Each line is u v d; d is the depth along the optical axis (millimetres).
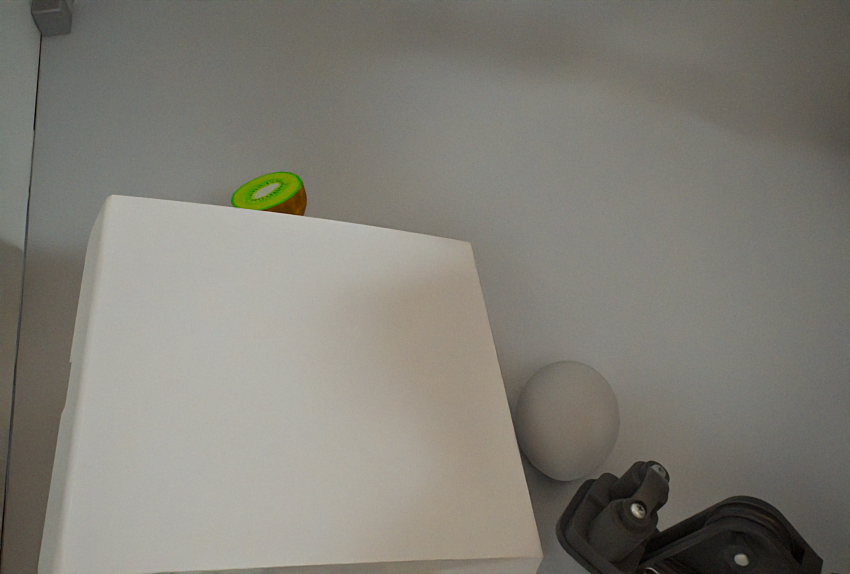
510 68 705
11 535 440
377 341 402
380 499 347
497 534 361
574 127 658
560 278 560
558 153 639
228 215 416
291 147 636
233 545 311
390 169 623
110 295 363
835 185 623
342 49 716
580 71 704
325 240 431
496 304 545
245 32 729
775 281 563
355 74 695
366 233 447
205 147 634
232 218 416
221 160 625
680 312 544
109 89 675
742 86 696
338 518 334
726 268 569
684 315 543
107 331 351
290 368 372
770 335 534
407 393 389
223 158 627
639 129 659
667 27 748
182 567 300
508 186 615
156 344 355
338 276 418
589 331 533
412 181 616
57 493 314
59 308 535
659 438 485
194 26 733
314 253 422
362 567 360
